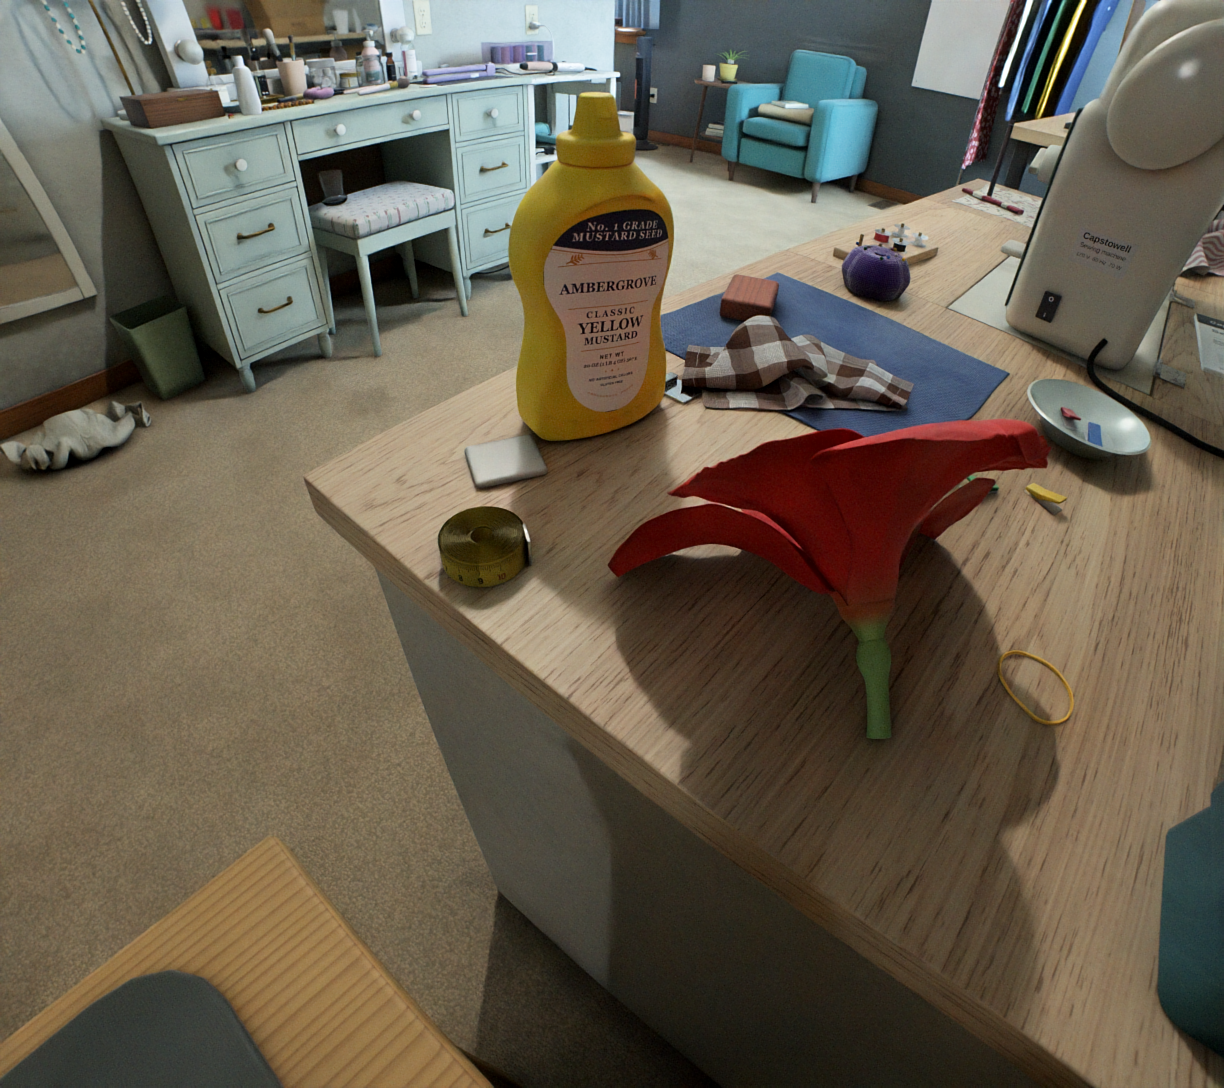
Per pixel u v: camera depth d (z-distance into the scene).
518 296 2.348
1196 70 0.360
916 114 3.428
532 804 0.461
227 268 1.571
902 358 0.500
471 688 0.402
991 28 2.927
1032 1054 0.178
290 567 1.331
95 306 1.698
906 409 0.438
